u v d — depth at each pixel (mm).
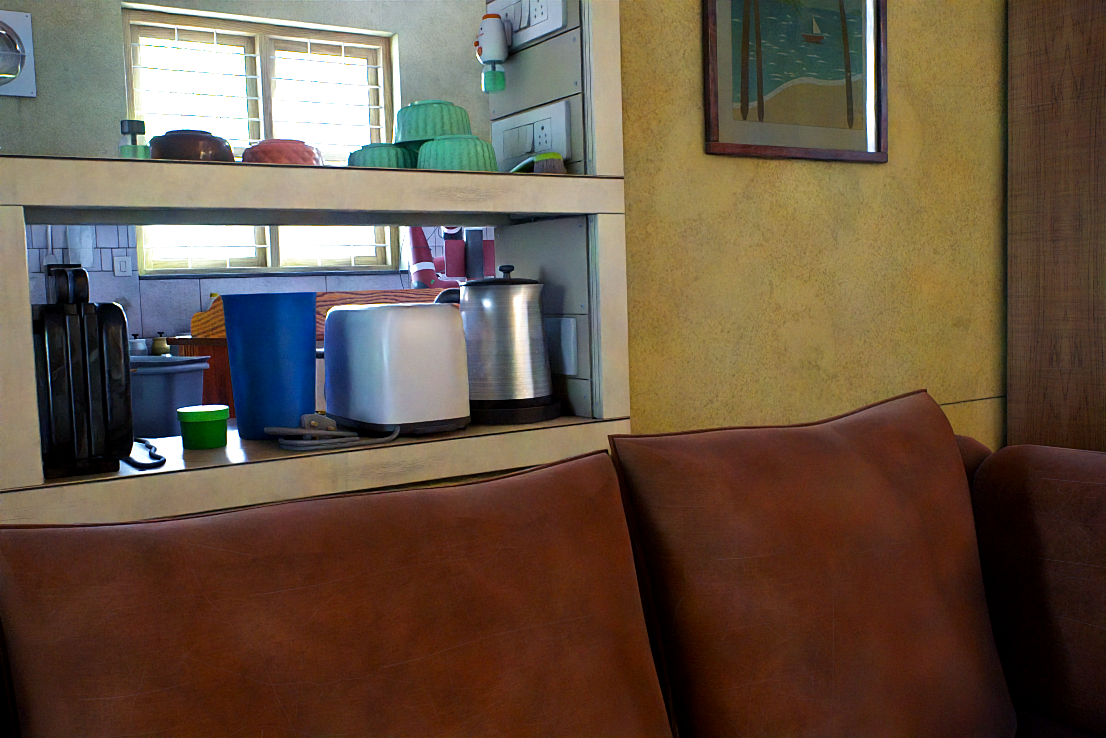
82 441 1137
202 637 825
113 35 4448
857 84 1812
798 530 1164
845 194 1820
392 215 1598
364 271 5105
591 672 982
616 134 1500
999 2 2026
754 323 1718
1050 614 1487
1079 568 1449
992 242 2052
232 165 1209
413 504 992
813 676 1138
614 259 1509
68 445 1130
